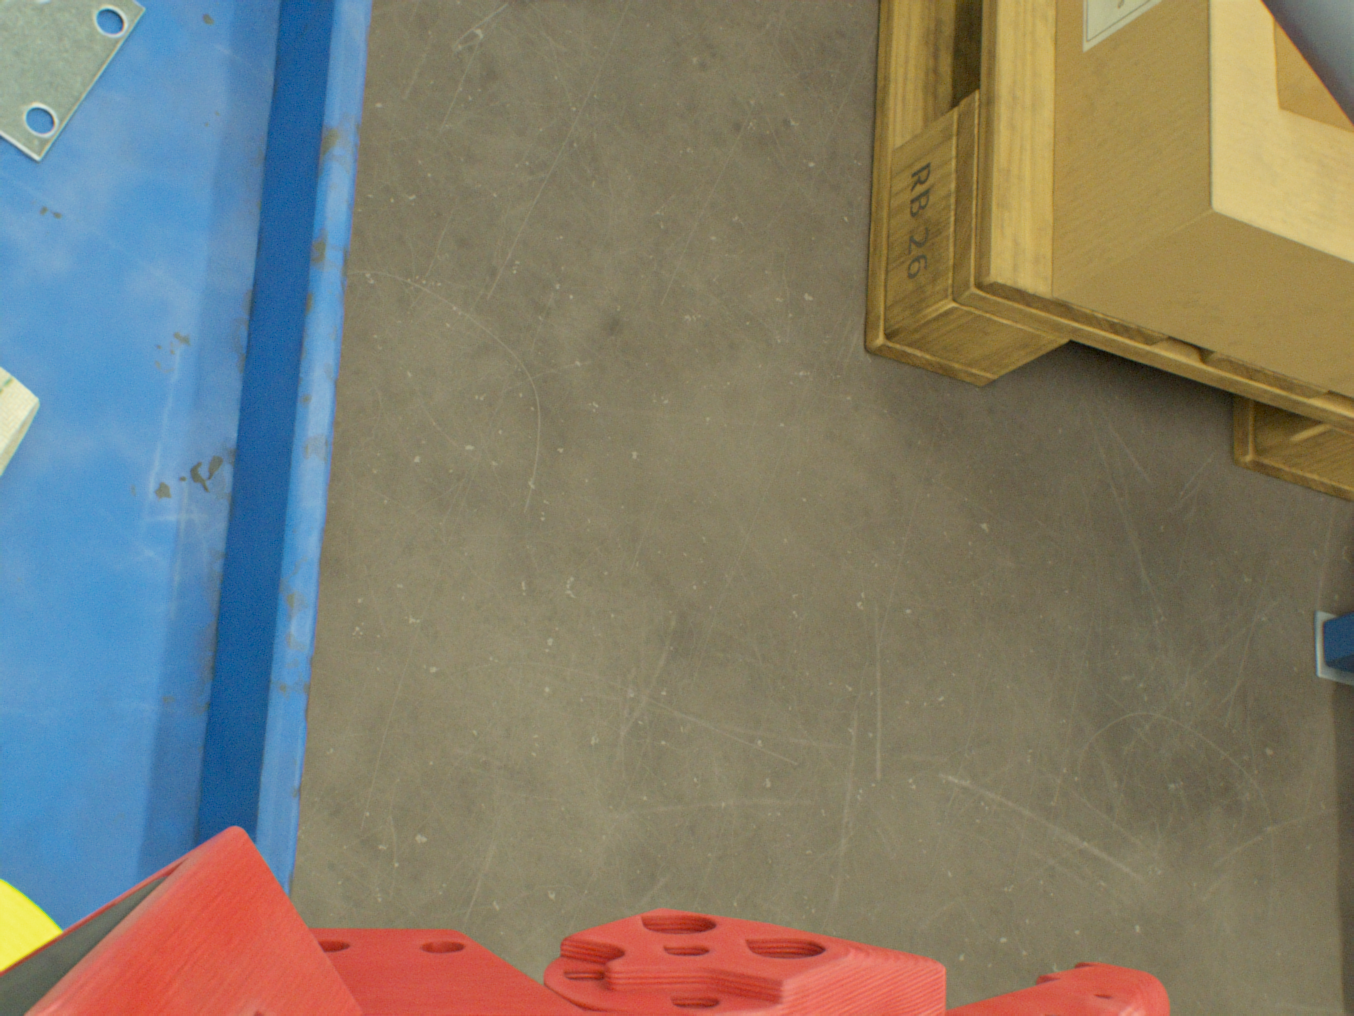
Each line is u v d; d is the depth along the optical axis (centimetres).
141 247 43.2
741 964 15.9
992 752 153.9
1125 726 160.3
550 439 143.0
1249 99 138.8
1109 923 155.1
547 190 147.6
